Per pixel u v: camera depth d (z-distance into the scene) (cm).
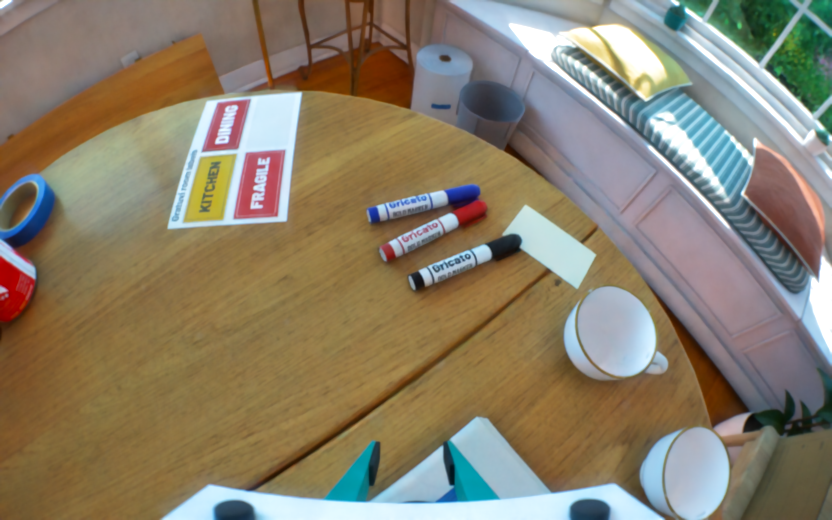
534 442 30.2
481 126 124.3
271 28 142.9
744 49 285.0
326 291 35.3
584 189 134.5
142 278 33.7
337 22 162.0
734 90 101.4
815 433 48.5
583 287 38.0
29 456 23.0
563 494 5.2
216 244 36.4
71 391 27.1
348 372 31.9
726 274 98.0
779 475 49.8
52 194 36.7
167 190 39.0
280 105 46.8
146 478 25.0
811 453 45.8
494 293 36.8
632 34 104.8
